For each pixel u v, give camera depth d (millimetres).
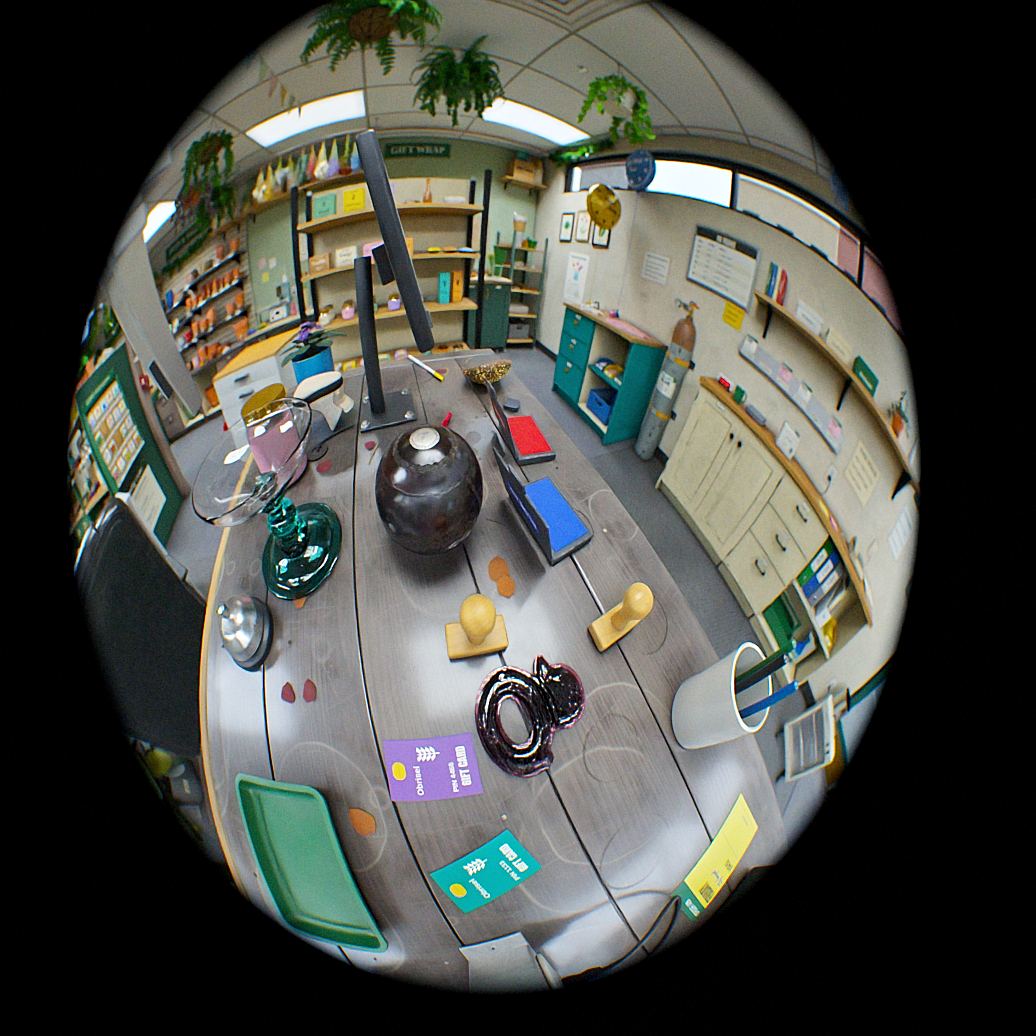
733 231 780
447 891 58
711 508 1336
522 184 2455
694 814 77
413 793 126
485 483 383
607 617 239
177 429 1585
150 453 630
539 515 237
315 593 236
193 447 1613
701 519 1422
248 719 111
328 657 194
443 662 216
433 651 222
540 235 2962
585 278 2464
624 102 482
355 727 156
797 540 663
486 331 3137
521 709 195
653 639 234
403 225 1325
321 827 71
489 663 220
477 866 82
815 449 628
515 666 220
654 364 1817
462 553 302
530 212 2845
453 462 235
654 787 119
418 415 490
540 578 288
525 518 312
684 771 121
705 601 1168
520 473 404
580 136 1432
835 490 467
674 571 1330
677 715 160
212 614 163
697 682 159
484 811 123
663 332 1754
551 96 877
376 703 177
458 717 182
